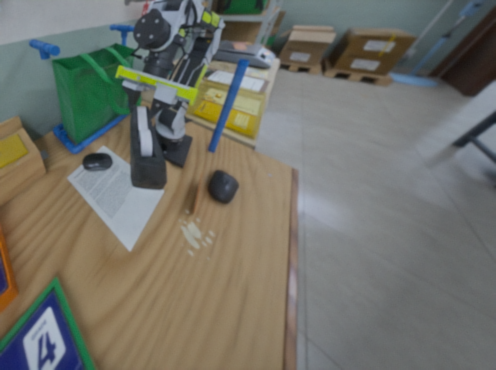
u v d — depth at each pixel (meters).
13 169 0.426
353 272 0.761
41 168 0.492
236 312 0.267
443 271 0.747
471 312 0.651
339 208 0.983
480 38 1.928
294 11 2.914
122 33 0.658
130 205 0.416
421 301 0.681
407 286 0.717
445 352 0.585
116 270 0.317
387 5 2.288
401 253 0.804
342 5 2.545
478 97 1.797
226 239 0.347
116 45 0.681
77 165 0.530
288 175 0.458
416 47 2.240
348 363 0.579
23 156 0.456
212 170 0.486
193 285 0.295
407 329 0.628
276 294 0.280
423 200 0.992
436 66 2.182
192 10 0.309
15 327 0.257
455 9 1.992
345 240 0.858
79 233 0.372
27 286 0.307
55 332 0.252
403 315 0.655
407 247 0.821
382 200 1.005
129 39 0.902
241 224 0.368
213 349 0.240
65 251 0.347
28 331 0.254
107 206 0.417
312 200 1.029
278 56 2.984
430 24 2.120
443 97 1.835
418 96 1.879
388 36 1.990
